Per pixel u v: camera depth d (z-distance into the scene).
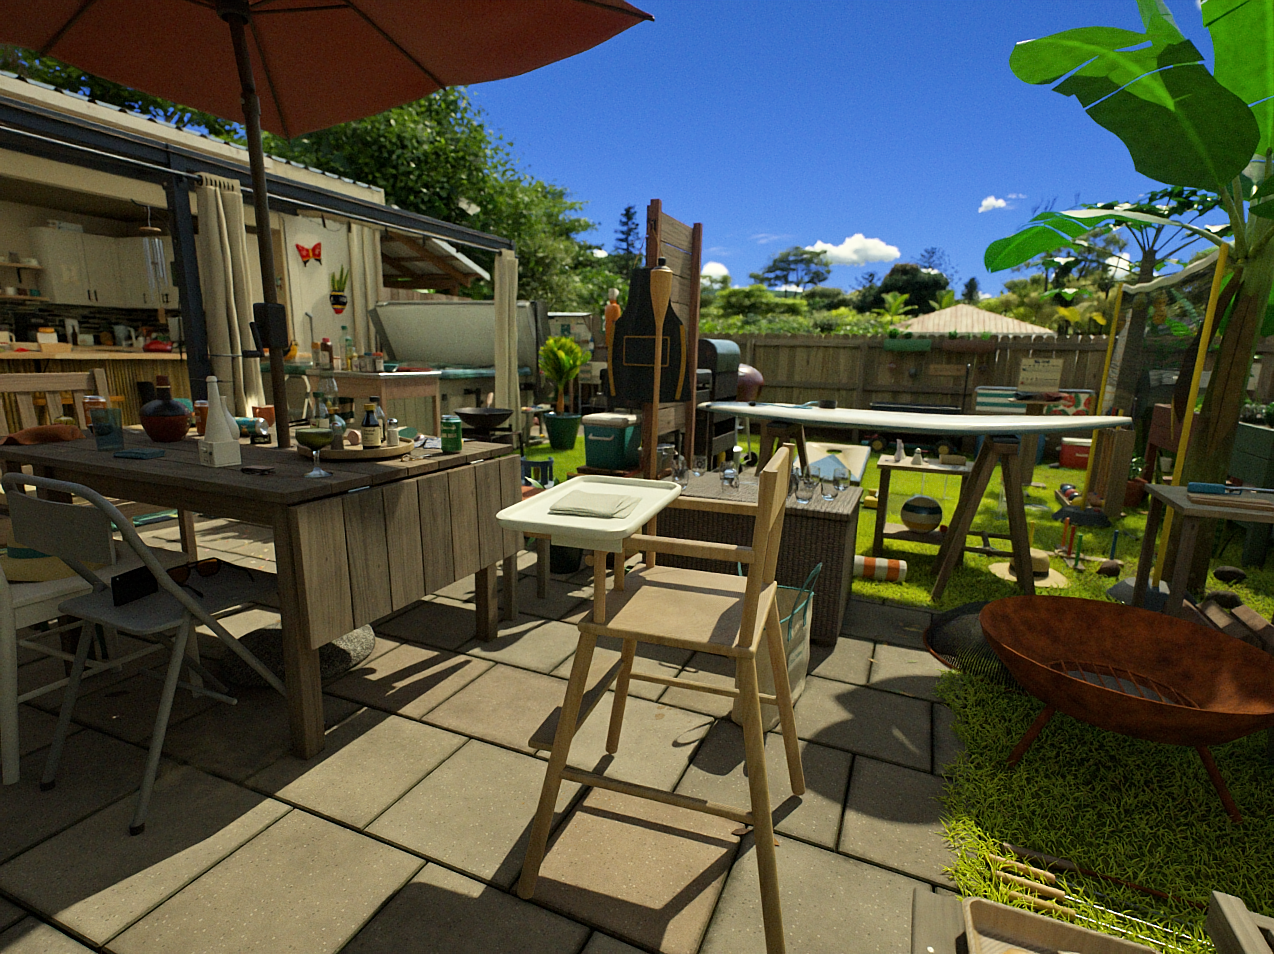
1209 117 2.664
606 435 3.760
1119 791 1.726
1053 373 5.425
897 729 1.962
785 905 1.336
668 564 2.676
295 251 7.668
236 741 1.833
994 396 7.181
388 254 10.147
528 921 1.284
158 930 1.262
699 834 1.519
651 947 1.237
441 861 1.427
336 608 1.664
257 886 1.359
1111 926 1.308
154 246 3.681
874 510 4.674
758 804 1.167
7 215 7.451
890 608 2.884
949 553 2.905
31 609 1.655
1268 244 2.922
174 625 1.518
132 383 5.750
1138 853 1.507
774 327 21.611
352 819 1.545
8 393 5.032
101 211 7.804
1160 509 2.402
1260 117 2.899
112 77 2.448
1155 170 2.964
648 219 3.043
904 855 1.478
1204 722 1.451
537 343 7.382
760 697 1.583
